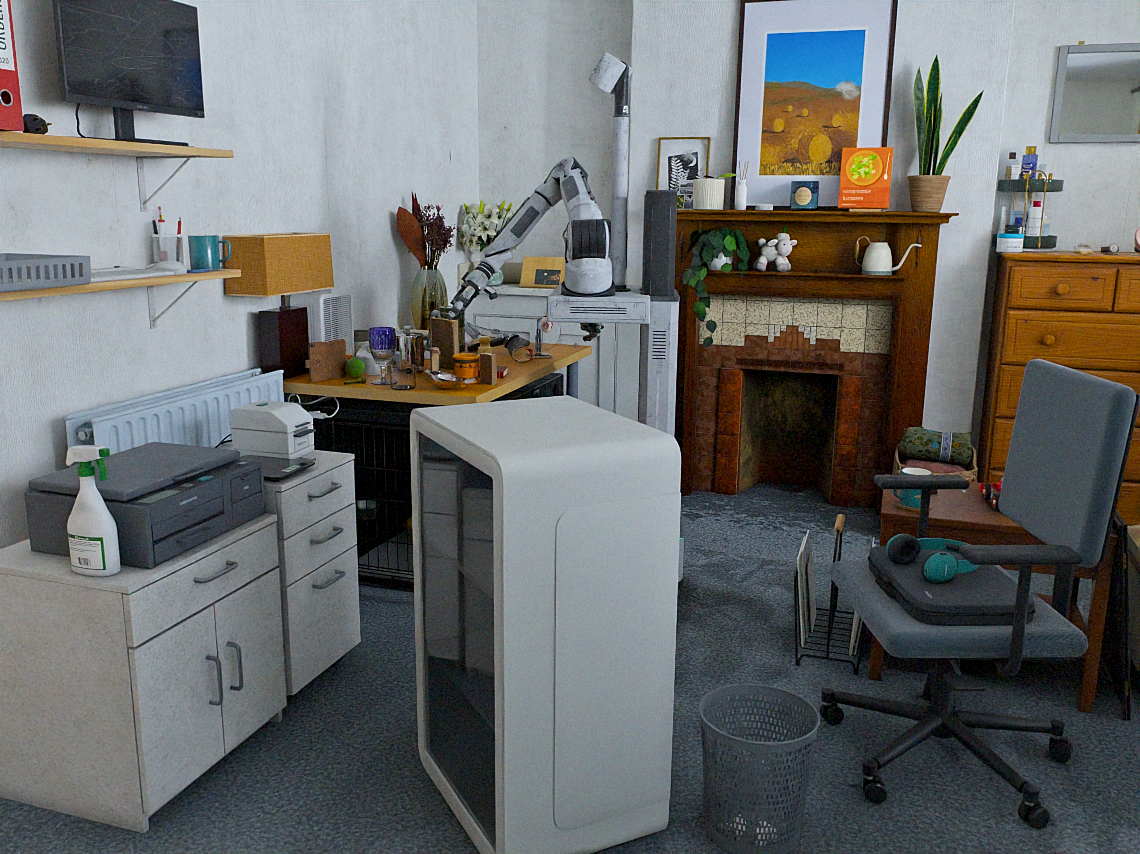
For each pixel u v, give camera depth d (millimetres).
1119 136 3984
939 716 2359
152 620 2036
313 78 3505
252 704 2391
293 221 3458
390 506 3960
